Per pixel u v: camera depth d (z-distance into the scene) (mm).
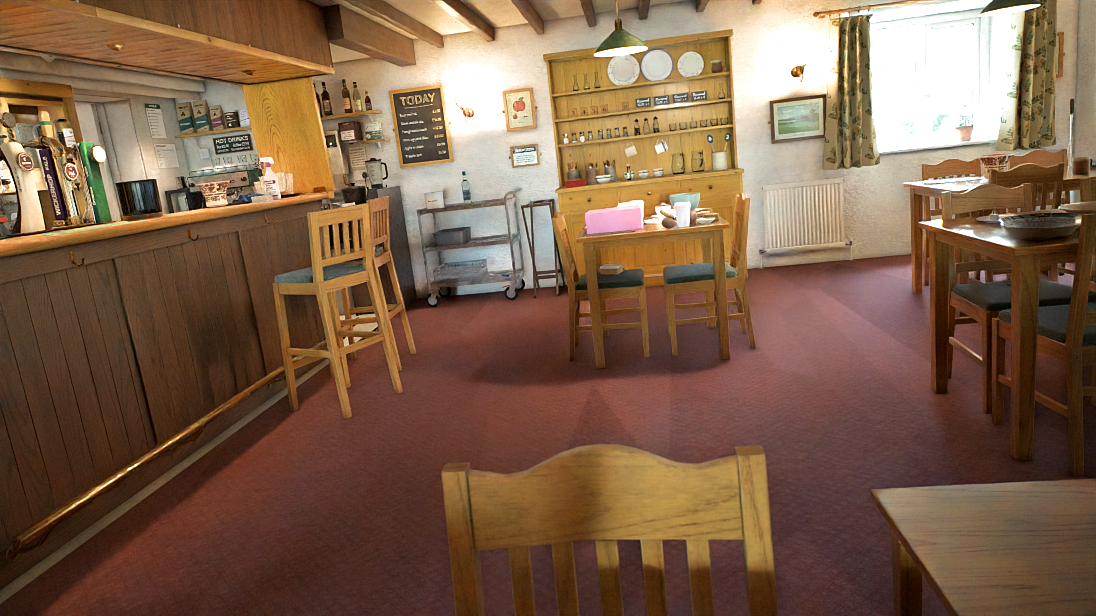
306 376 4590
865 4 5891
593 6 5838
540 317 5485
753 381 3556
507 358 4469
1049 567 1231
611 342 4558
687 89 6173
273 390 4241
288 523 2637
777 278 5902
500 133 6455
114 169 6236
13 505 2492
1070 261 2319
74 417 2788
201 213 3561
